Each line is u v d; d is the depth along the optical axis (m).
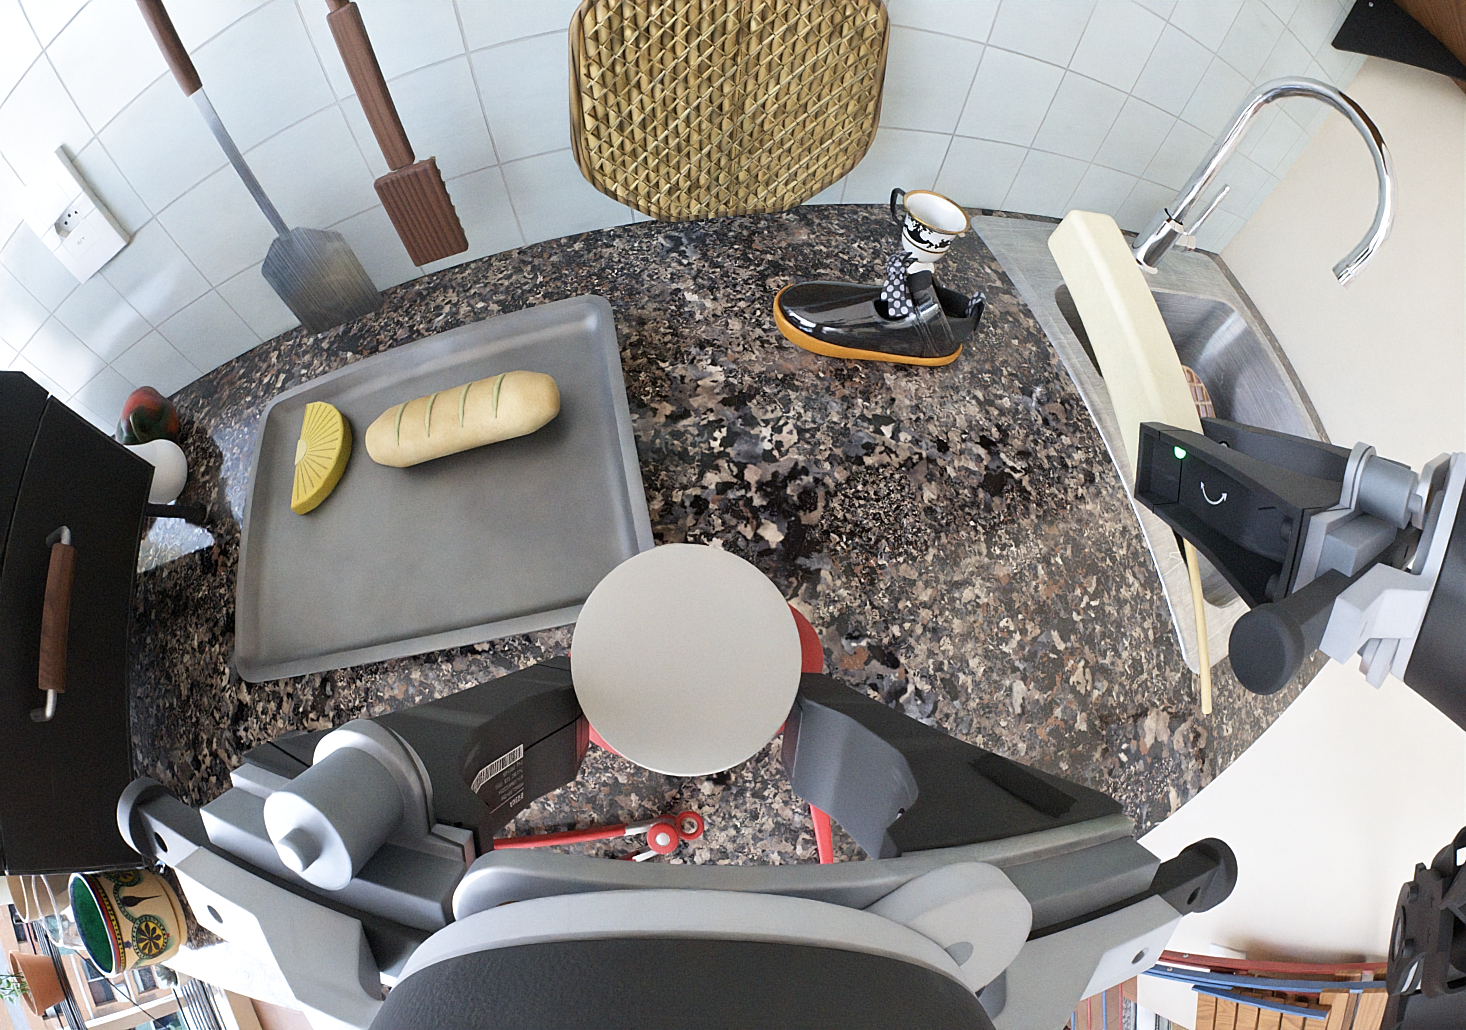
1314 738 0.443
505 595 0.289
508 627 0.265
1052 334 0.379
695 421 0.335
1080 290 0.148
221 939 0.189
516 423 0.296
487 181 0.318
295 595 0.281
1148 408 0.130
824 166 0.318
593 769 0.263
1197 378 0.503
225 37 0.108
